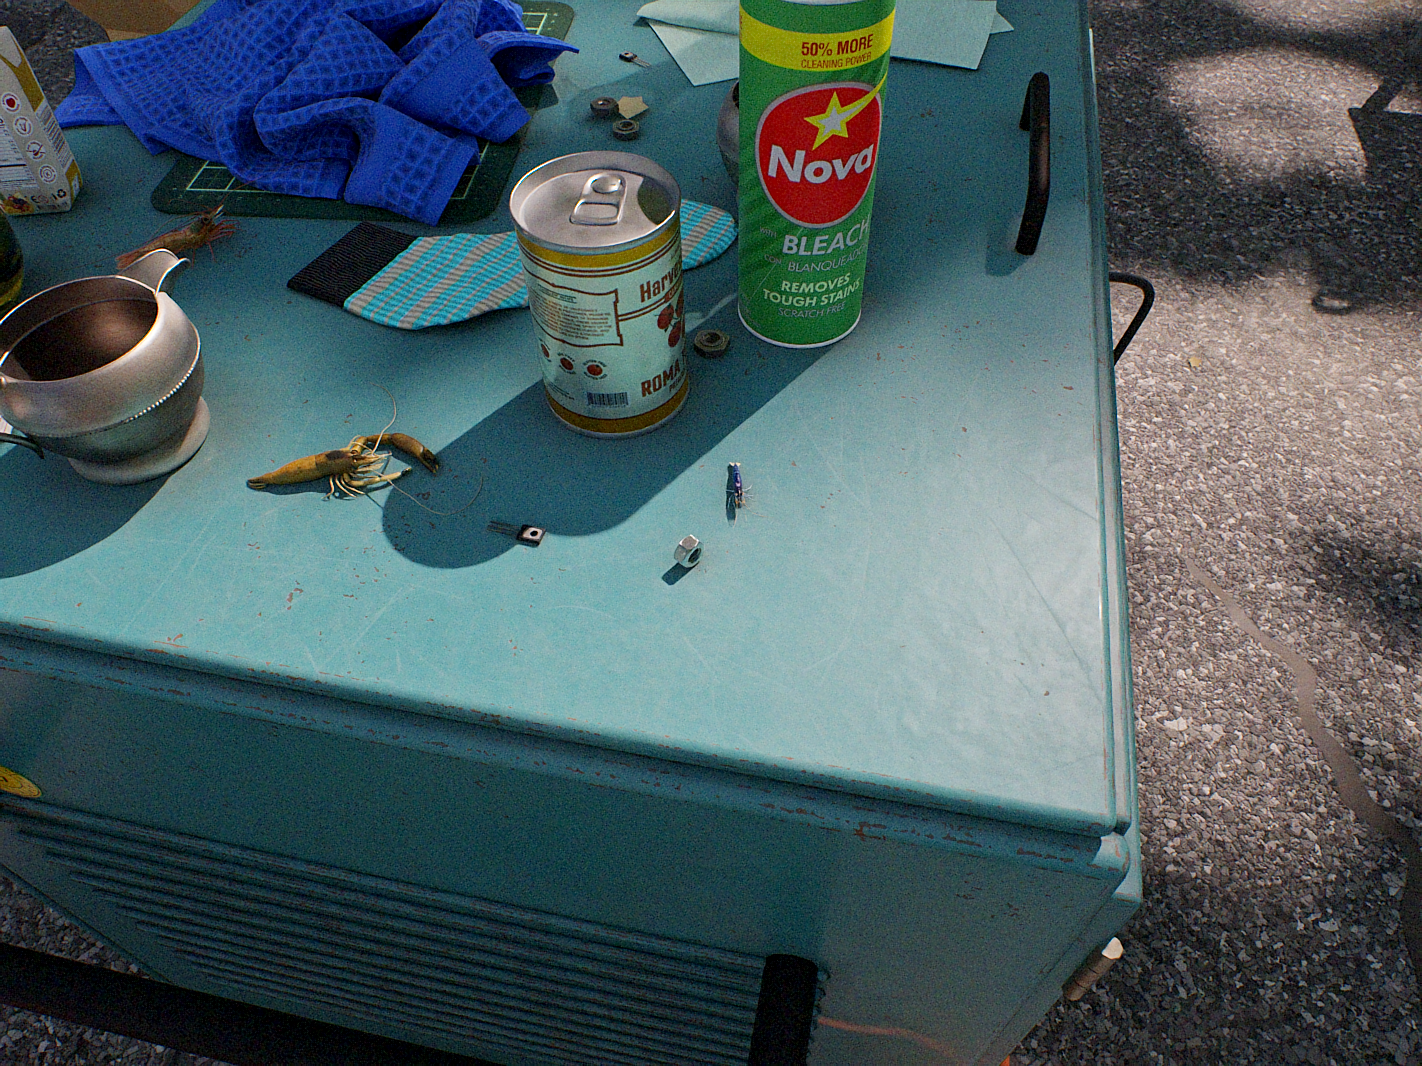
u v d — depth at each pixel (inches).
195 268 23.08
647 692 15.98
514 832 18.23
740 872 17.50
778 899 18.12
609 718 15.69
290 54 24.43
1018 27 30.30
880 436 19.48
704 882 18.21
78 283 18.44
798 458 19.13
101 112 27.38
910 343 21.18
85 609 17.06
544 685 16.07
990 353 20.96
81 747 19.60
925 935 18.04
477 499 18.55
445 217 24.03
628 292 16.98
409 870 21.16
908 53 28.80
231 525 18.21
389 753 16.65
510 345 21.25
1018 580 17.29
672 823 16.47
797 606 16.99
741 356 20.96
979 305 21.96
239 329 21.68
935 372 20.61
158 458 18.68
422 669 16.27
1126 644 19.97
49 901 31.46
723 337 21.02
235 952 30.05
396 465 19.11
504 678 16.16
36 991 19.99
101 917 31.36
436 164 22.96
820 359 20.89
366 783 17.88
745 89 17.60
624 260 16.48
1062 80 28.23
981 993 19.85
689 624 16.78
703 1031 26.04
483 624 16.81
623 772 15.82
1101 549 17.74
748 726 15.58
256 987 34.41
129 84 28.18
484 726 16.29
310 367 20.88
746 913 19.01
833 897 17.53
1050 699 15.83
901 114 27.08
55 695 17.79
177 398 17.95
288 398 20.30
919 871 15.97
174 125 26.05
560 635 16.67
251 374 20.77
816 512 18.29
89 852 25.00
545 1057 32.98
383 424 19.80
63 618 16.95
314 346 21.30
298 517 18.32
